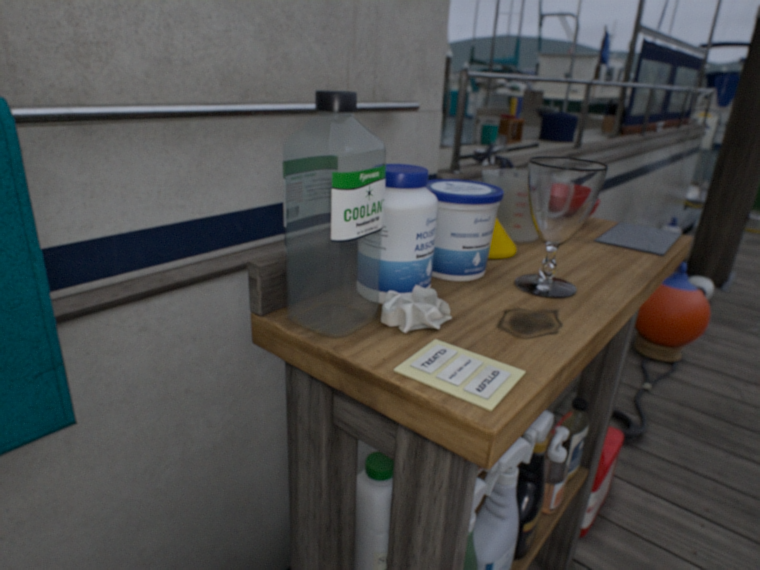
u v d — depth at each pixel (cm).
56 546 89.6
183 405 102.6
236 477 120.1
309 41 102.2
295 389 59.7
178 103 79.1
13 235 64.8
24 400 71.3
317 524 64.5
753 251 382.9
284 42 97.8
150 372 94.7
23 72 67.7
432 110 140.3
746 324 260.7
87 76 73.7
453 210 63.4
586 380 104.3
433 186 67.2
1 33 64.8
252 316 56.0
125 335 88.9
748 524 139.4
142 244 86.7
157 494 103.6
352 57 112.3
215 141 91.9
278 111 93.1
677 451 166.7
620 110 301.5
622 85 255.4
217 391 108.4
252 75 94.4
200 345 101.7
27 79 68.3
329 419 58.8
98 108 70.0
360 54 113.9
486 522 77.1
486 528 76.8
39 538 86.8
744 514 142.7
